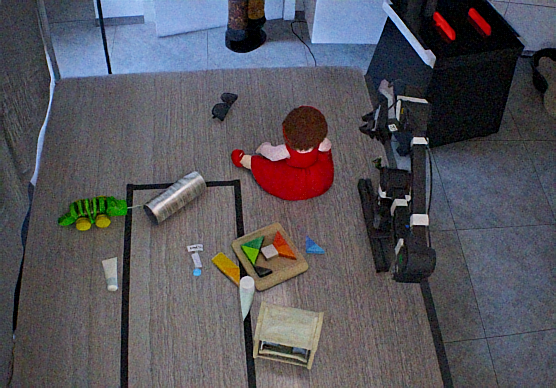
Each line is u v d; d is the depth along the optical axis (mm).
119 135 2125
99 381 1596
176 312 1741
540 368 2611
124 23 3843
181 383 1615
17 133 1823
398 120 1633
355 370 1671
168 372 1630
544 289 2866
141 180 2013
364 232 1948
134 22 3848
